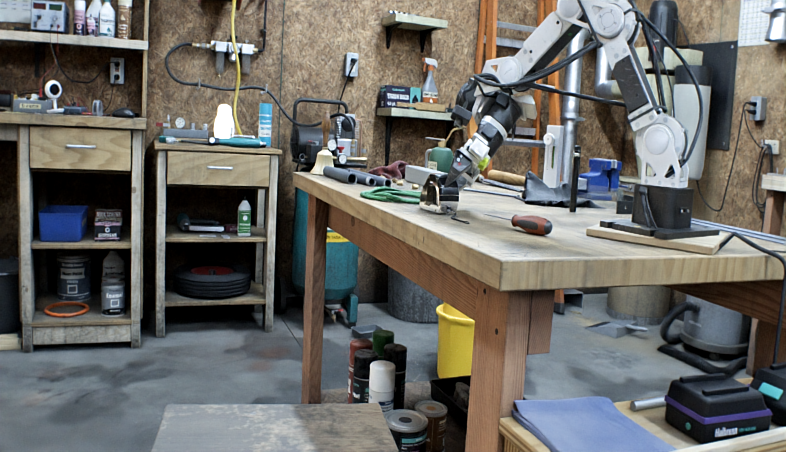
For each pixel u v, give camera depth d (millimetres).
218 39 3386
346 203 1406
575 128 4068
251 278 3615
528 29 3843
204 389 2502
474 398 944
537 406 887
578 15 1100
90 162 2680
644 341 3510
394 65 3769
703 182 3813
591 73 4289
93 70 3177
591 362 3126
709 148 3770
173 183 2956
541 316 883
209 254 3512
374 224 1237
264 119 3283
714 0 3721
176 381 2553
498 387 881
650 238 991
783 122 3298
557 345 3353
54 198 3183
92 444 2005
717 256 945
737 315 3179
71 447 1972
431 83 3762
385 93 3636
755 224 3465
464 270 893
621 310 3899
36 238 2764
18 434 2012
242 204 3175
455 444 1694
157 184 2948
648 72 4037
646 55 3713
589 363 3110
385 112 3628
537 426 839
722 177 3680
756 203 3416
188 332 3139
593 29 1076
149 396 2394
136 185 2778
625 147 4461
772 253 976
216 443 974
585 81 4279
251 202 3562
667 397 883
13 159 3088
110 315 2847
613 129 4415
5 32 2783
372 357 1657
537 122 4109
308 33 3560
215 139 3038
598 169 1724
